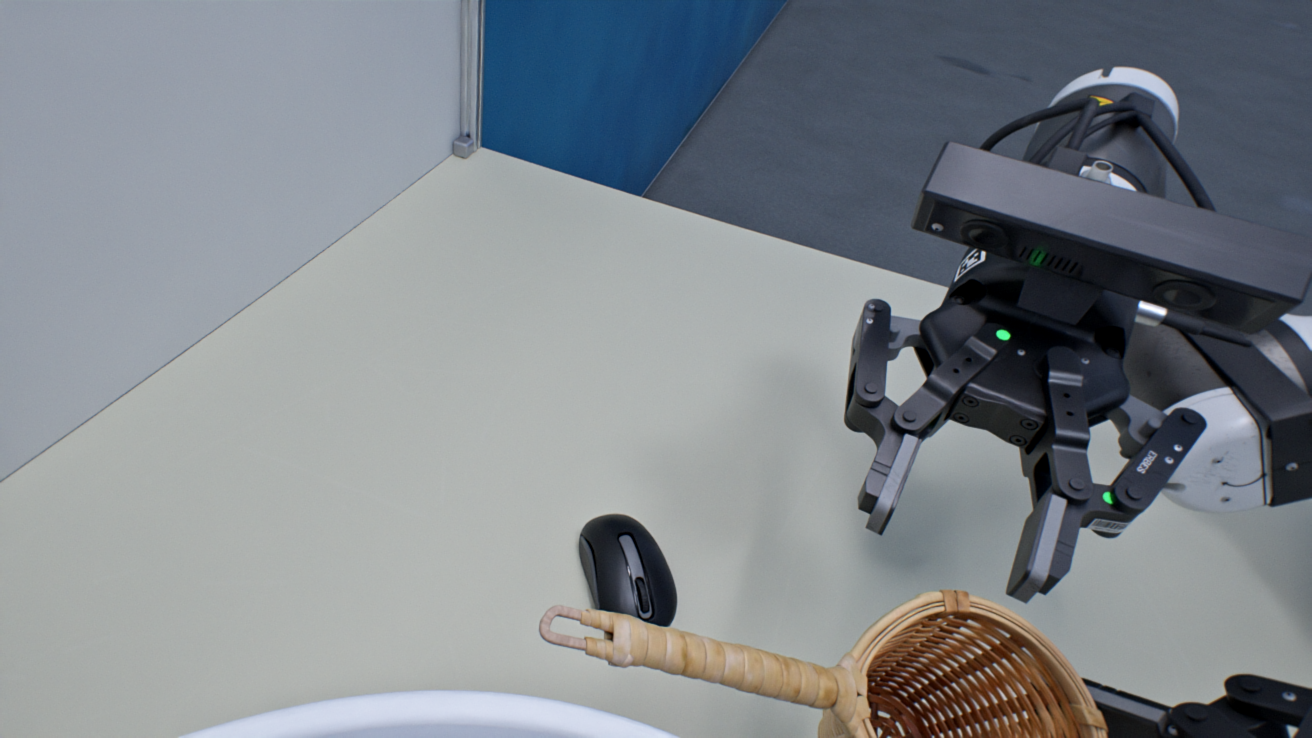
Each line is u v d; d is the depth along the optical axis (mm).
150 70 568
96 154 550
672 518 623
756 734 507
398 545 569
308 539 563
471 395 692
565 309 805
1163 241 309
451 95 964
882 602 595
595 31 1668
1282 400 377
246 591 529
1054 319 373
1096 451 762
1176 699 578
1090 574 649
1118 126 431
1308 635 639
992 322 378
